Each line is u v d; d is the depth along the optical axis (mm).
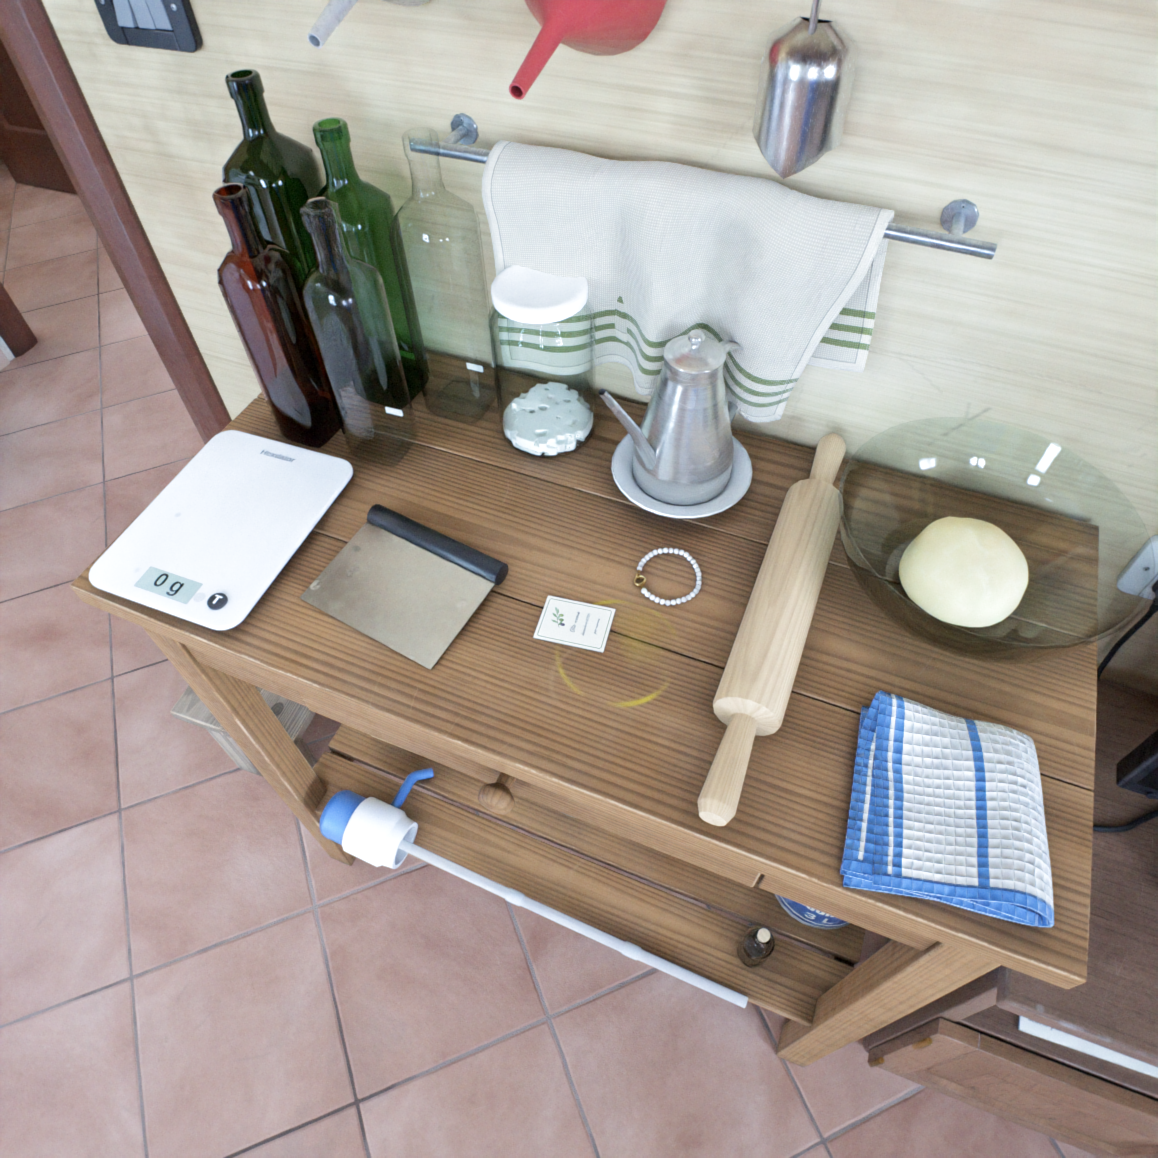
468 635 688
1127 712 850
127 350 2278
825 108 548
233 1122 1125
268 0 695
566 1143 1107
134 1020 1209
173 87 807
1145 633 845
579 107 663
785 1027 1165
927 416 755
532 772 611
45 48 814
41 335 2337
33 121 2689
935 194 605
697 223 640
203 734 1515
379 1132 1117
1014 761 577
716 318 725
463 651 678
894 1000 752
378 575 721
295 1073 1164
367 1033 1197
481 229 795
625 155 680
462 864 1119
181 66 783
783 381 726
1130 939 707
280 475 787
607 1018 1206
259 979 1246
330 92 743
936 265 646
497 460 820
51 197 2886
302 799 1127
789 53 528
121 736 1514
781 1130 1111
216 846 1380
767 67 548
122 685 1584
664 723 633
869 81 565
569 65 640
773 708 587
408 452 830
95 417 2097
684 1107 1132
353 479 807
